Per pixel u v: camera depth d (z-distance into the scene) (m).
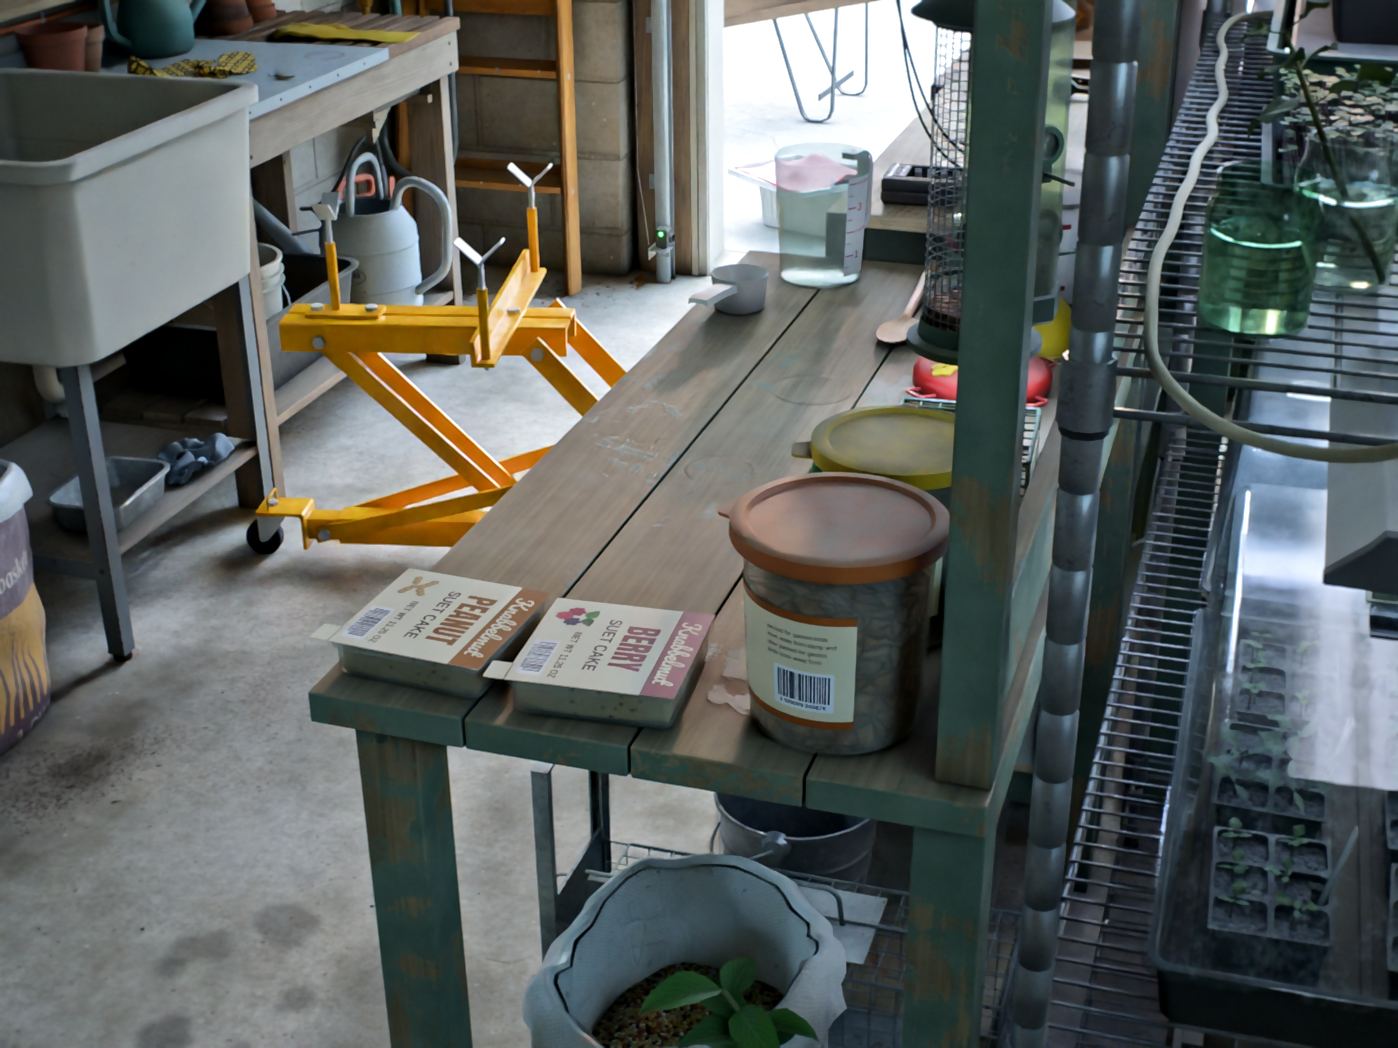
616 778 2.737
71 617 3.208
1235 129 1.564
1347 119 1.316
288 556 3.418
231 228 3.153
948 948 1.264
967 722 1.191
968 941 1.256
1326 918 1.314
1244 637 1.716
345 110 3.605
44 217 2.701
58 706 2.935
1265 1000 1.252
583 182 4.839
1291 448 0.947
